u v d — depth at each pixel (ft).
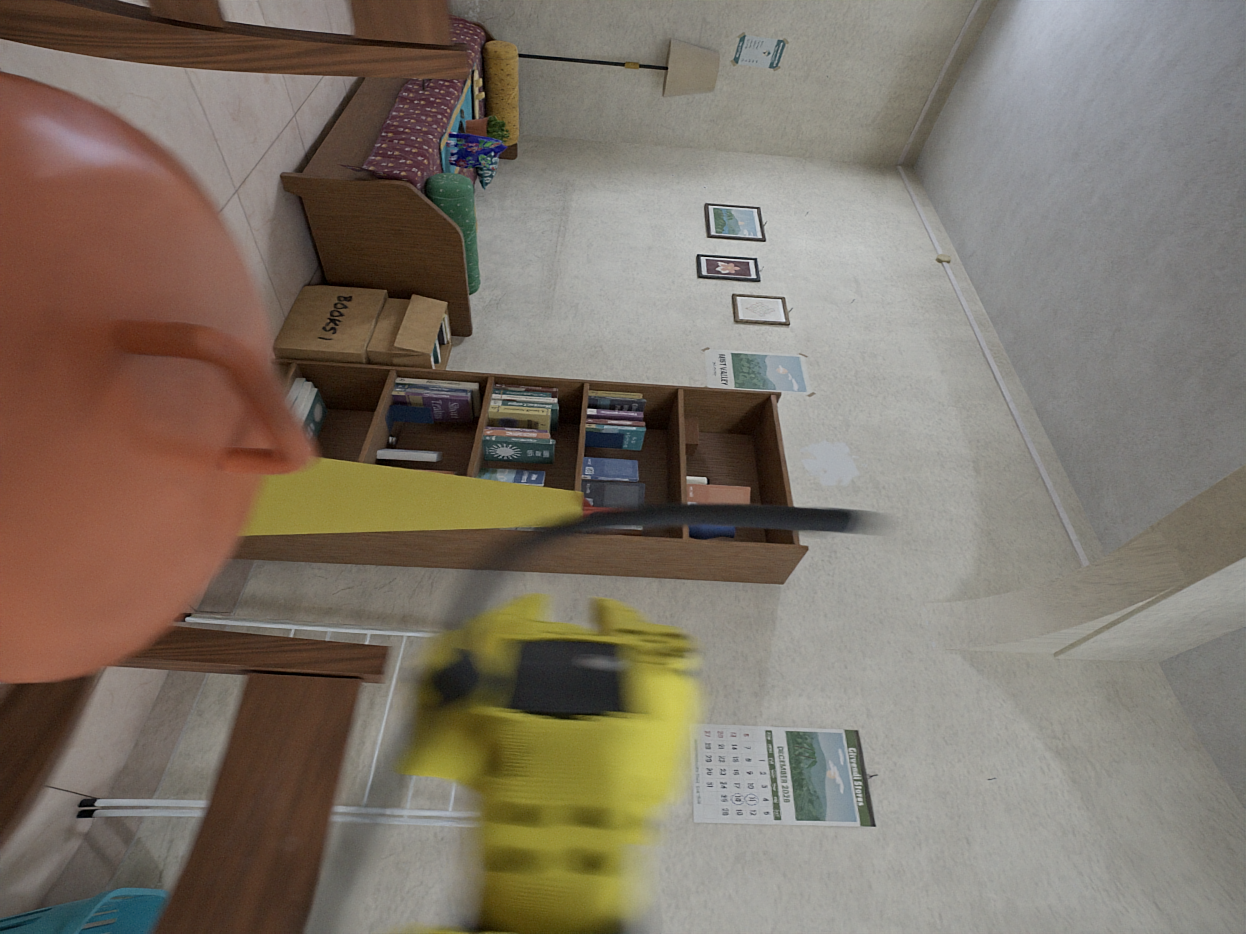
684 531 7.404
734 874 6.191
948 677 7.587
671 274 12.040
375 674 1.790
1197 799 6.973
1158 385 8.271
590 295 11.477
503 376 8.704
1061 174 10.377
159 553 0.894
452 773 0.594
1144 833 6.718
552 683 0.474
